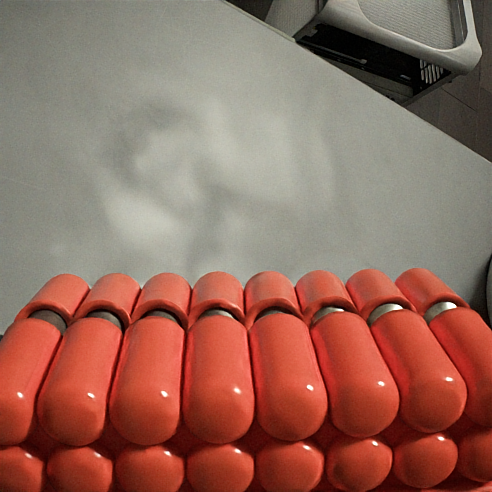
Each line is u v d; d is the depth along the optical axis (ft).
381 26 3.864
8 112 0.743
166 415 0.276
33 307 0.358
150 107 0.837
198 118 0.869
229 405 0.276
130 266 0.771
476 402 0.286
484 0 6.558
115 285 0.387
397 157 1.033
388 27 3.893
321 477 0.295
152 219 0.800
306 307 0.365
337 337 0.316
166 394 0.277
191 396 0.278
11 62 0.759
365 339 0.315
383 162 1.015
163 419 0.276
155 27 0.871
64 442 0.279
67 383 0.275
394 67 4.530
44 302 0.358
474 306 1.038
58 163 0.758
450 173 1.087
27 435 0.279
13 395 0.272
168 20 0.884
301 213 0.912
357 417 0.282
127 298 0.379
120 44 0.838
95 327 0.324
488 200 1.120
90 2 0.832
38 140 0.753
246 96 0.917
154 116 0.837
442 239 1.038
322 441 0.298
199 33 0.904
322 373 0.303
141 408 0.274
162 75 0.858
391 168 1.020
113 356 0.312
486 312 1.049
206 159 0.859
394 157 1.030
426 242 1.018
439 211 1.050
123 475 0.286
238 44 0.933
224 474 0.287
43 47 0.784
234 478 0.288
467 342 0.311
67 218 0.748
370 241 0.962
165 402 0.276
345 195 0.960
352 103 1.014
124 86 0.826
